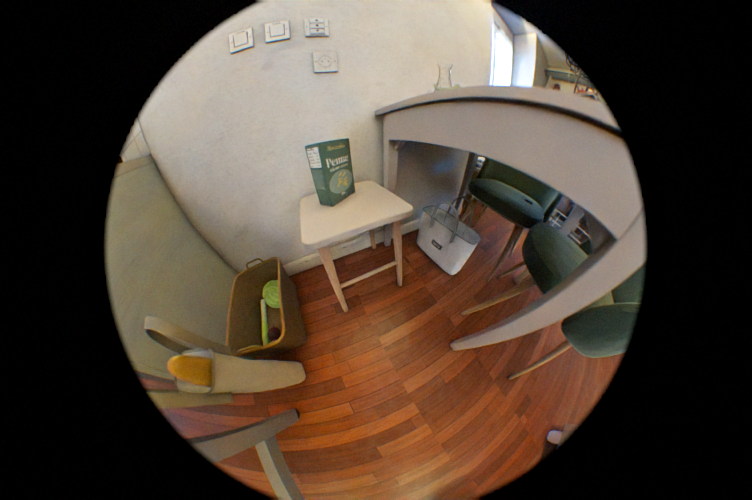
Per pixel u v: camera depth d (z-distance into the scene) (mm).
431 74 299
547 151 67
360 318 564
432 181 761
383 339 493
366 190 466
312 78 218
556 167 65
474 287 626
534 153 85
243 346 311
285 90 212
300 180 456
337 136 405
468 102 128
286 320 378
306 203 425
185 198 208
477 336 289
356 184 522
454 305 572
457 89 120
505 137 112
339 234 295
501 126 107
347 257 830
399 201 393
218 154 223
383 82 301
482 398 247
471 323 494
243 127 223
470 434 149
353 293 656
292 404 269
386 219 332
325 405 290
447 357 408
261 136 278
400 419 253
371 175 582
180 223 207
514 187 576
